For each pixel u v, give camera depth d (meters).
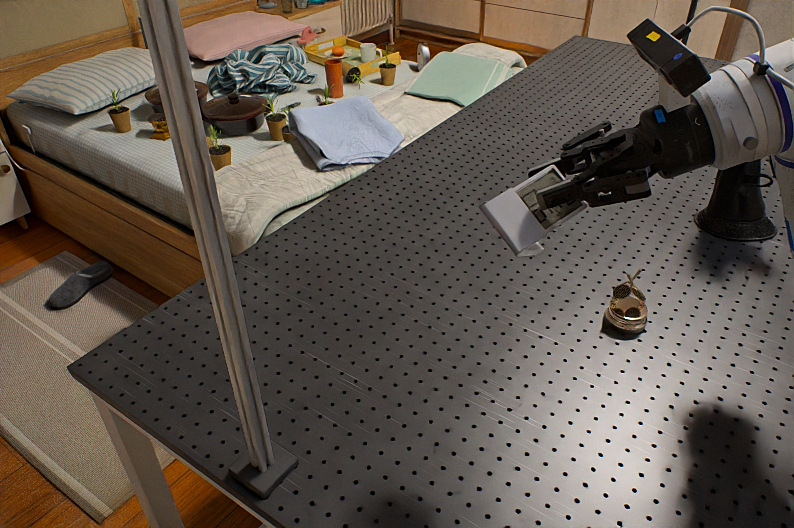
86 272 2.478
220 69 2.658
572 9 4.098
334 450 0.776
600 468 0.751
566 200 0.630
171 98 0.466
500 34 4.496
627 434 0.790
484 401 0.837
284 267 1.085
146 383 0.870
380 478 0.743
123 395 0.859
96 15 2.900
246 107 2.325
